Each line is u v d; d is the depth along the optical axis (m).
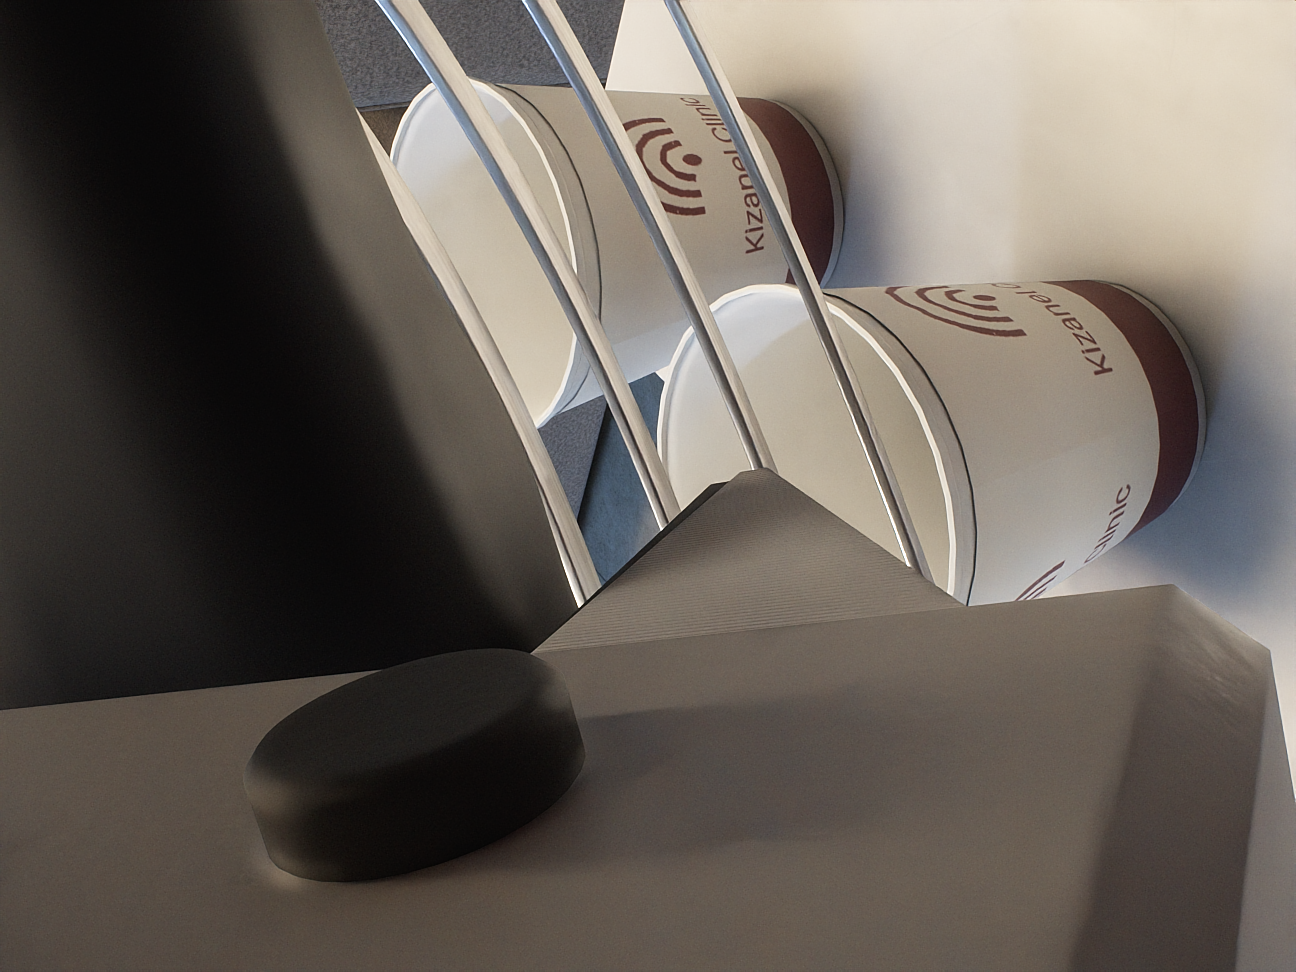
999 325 0.283
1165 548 0.329
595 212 0.325
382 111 1.488
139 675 0.068
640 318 0.339
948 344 0.272
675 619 0.066
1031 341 0.285
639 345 0.345
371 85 1.337
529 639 0.075
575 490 1.879
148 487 0.066
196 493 0.066
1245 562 0.314
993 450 0.266
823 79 0.372
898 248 0.367
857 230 0.375
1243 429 0.308
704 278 0.349
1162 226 0.311
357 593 0.068
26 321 0.066
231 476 0.067
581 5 1.412
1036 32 0.324
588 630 0.068
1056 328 0.292
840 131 0.372
